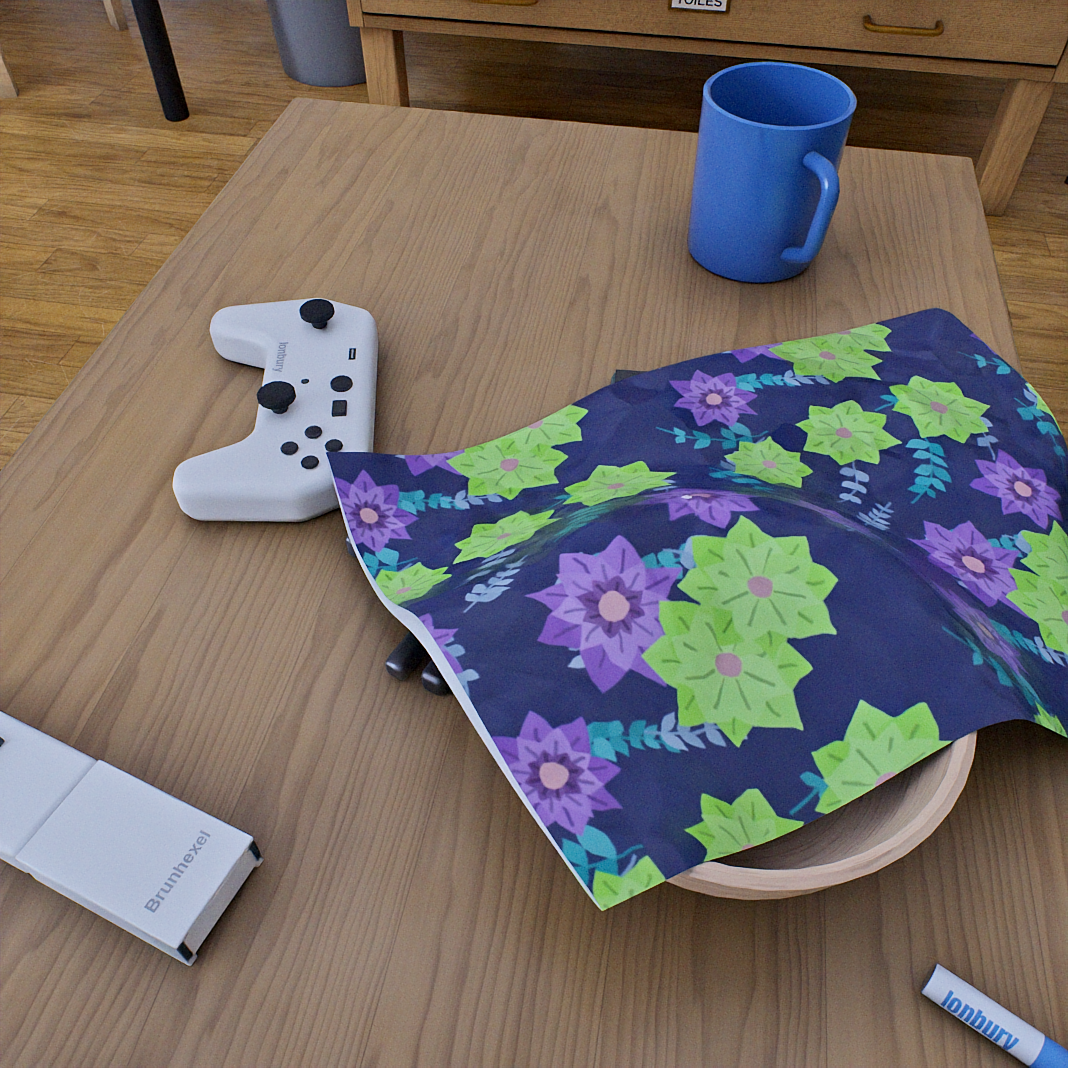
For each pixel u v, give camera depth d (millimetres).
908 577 336
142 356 516
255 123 1591
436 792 349
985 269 574
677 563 340
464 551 401
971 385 497
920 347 520
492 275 568
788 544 345
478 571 363
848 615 327
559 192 631
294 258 579
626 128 691
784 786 304
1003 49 1220
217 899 310
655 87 1686
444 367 511
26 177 1471
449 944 314
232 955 311
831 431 463
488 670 309
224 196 627
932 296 555
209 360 514
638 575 337
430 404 491
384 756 359
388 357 516
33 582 413
